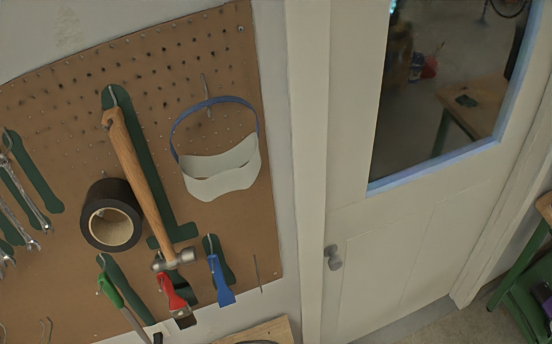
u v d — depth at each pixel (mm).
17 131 443
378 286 1416
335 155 846
